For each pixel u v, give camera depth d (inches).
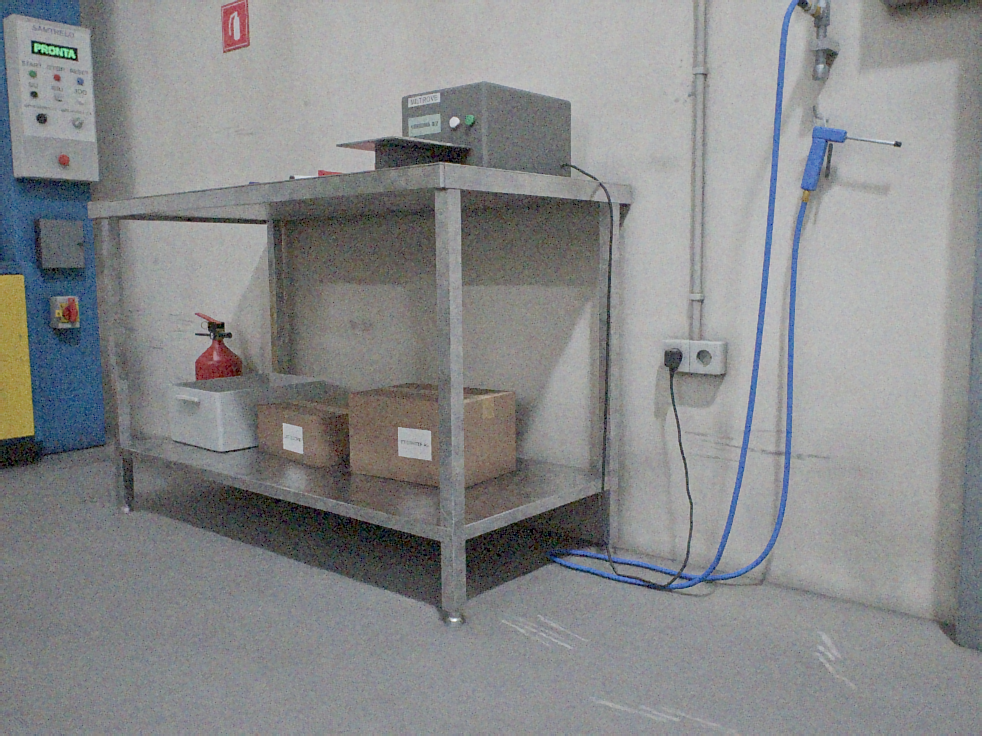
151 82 136.38
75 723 54.98
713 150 77.94
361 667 62.28
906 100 67.47
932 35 65.91
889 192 68.86
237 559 85.69
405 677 60.70
